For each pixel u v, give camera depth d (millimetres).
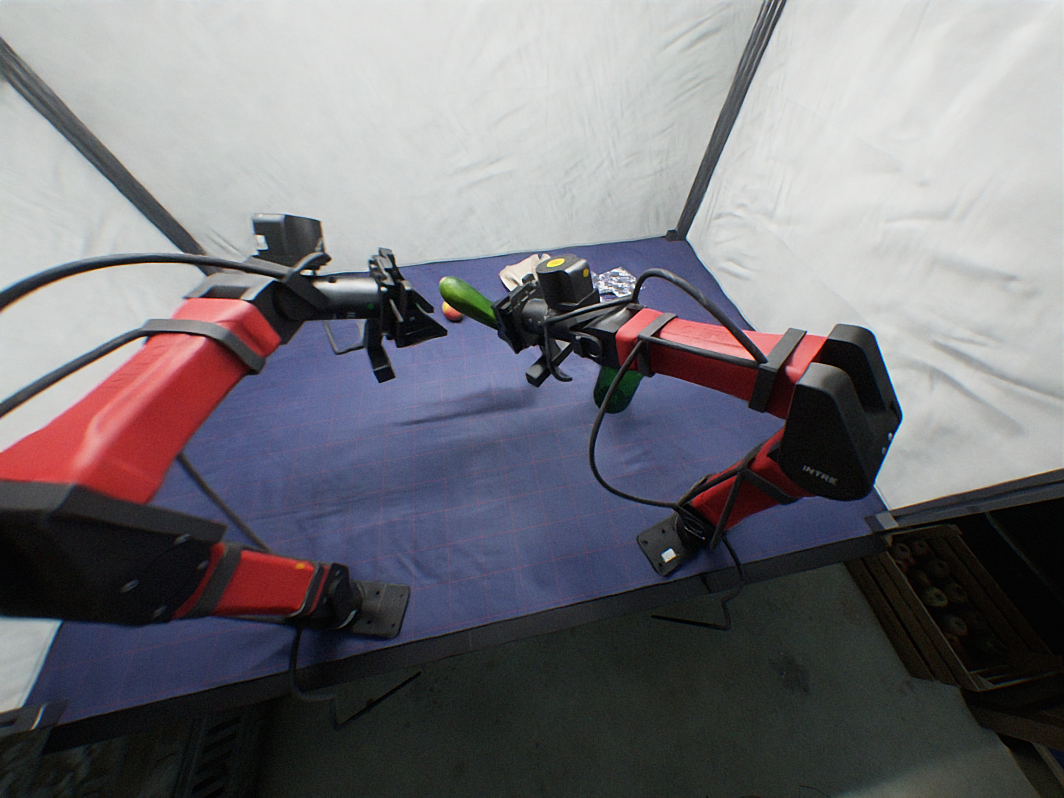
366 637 514
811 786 915
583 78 729
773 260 787
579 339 413
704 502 460
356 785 914
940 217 496
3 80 557
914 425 566
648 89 768
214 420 724
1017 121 413
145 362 249
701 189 968
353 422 722
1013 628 1050
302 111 685
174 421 251
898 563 1166
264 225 352
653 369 376
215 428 713
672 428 716
